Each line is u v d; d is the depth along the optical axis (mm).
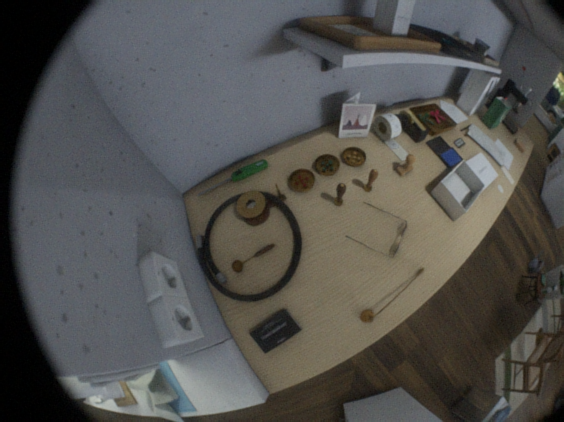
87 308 76
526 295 1178
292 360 376
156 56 198
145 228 275
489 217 545
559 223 1380
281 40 329
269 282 456
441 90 817
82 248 102
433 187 584
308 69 441
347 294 449
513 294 1208
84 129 122
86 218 122
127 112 241
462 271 1348
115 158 219
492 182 615
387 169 604
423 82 699
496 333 1064
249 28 267
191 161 482
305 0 251
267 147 624
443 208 552
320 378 1027
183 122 371
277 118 543
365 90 611
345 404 866
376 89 629
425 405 856
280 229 513
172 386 260
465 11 325
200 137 440
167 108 312
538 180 1918
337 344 397
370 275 469
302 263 479
